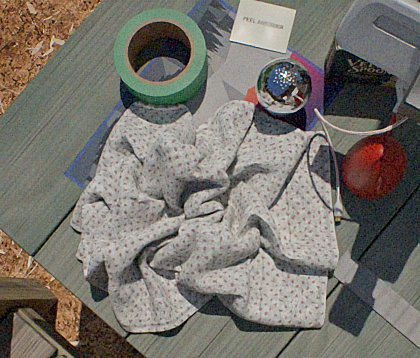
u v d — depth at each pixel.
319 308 0.722
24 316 1.087
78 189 0.742
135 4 0.753
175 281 0.732
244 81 0.747
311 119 0.744
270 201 0.721
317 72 0.746
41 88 0.749
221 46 0.749
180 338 0.733
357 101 0.745
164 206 0.721
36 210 0.742
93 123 0.746
